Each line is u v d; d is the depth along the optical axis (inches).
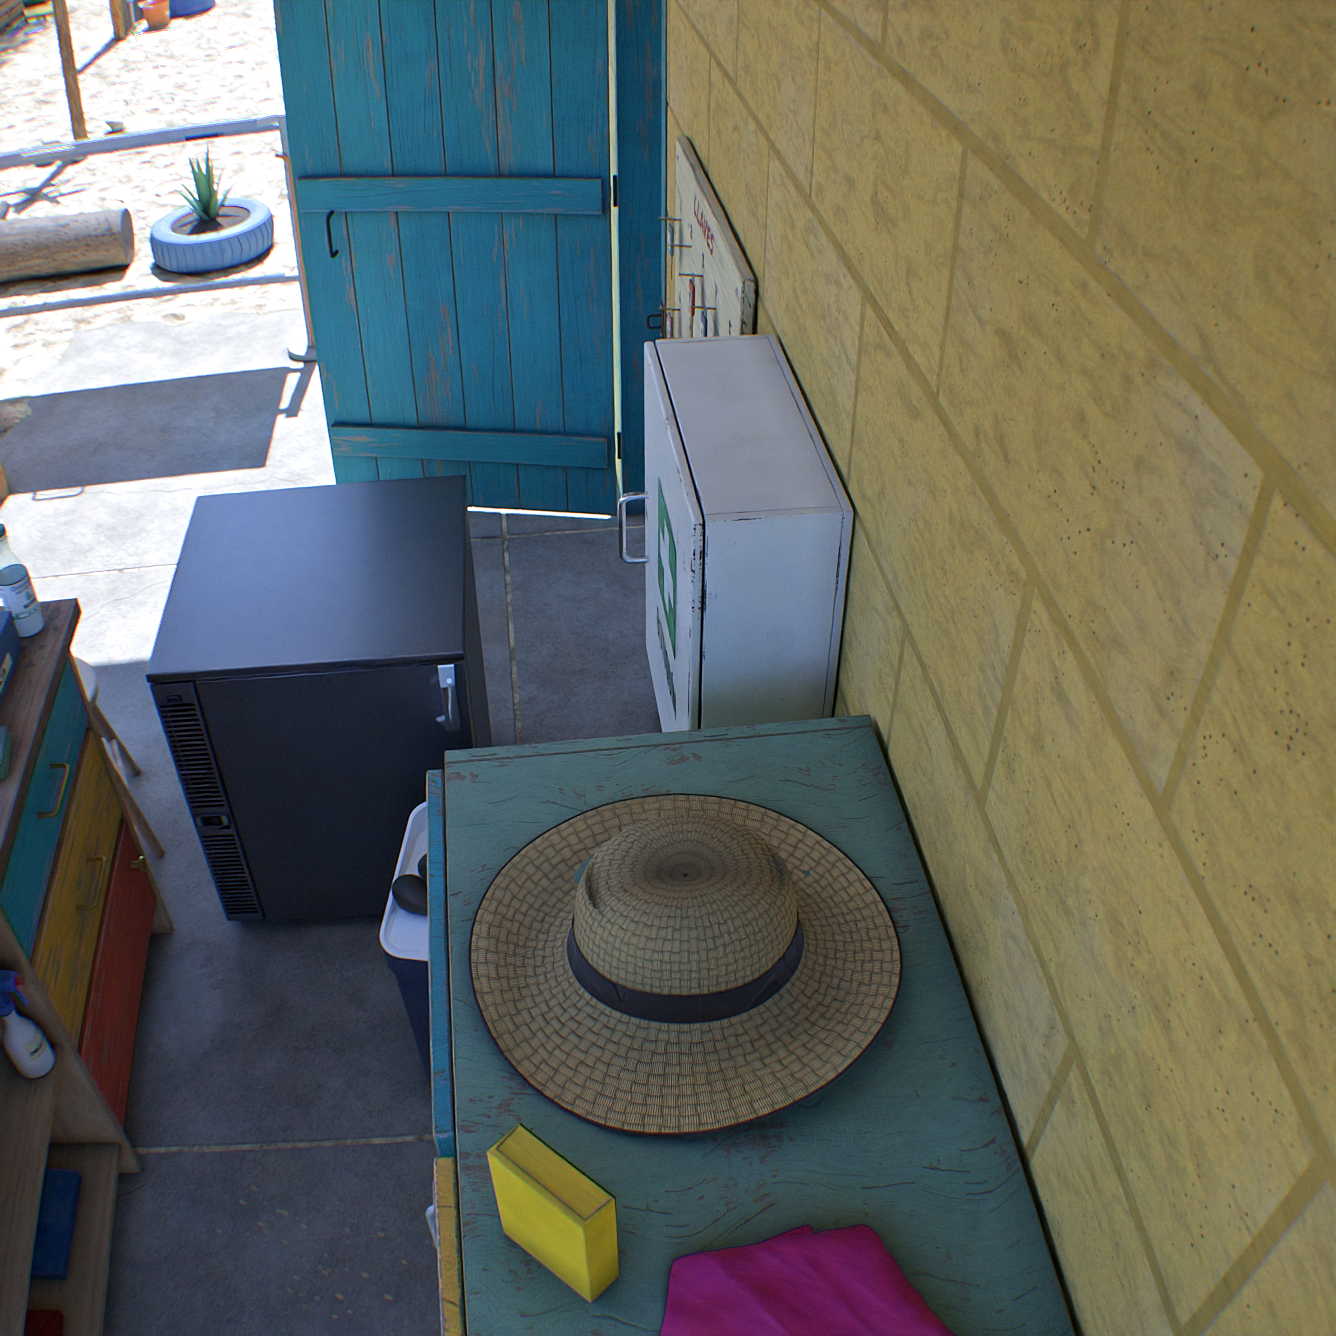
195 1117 99.41
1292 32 19.27
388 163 135.55
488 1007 41.29
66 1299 81.87
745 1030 40.66
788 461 55.15
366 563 104.36
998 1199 36.27
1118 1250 30.70
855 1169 37.22
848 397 52.07
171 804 125.84
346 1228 92.64
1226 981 25.24
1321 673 21.26
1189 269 24.28
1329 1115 21.20
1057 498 32.44
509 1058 40.02
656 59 127.57
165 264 223.38
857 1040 39.59
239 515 109.82
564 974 42.34
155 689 95.34
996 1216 35.84
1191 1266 26.63
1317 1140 21.70
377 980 110.48
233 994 108.88
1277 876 23.06
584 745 50.92
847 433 52.79
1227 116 21.88
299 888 110.64
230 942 113.16
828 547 53.32
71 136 297.65
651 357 62.33
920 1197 36.43
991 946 40.02
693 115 83.30
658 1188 36.83
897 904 44.93
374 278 144.66
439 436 156.36
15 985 76.09
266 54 346.85
